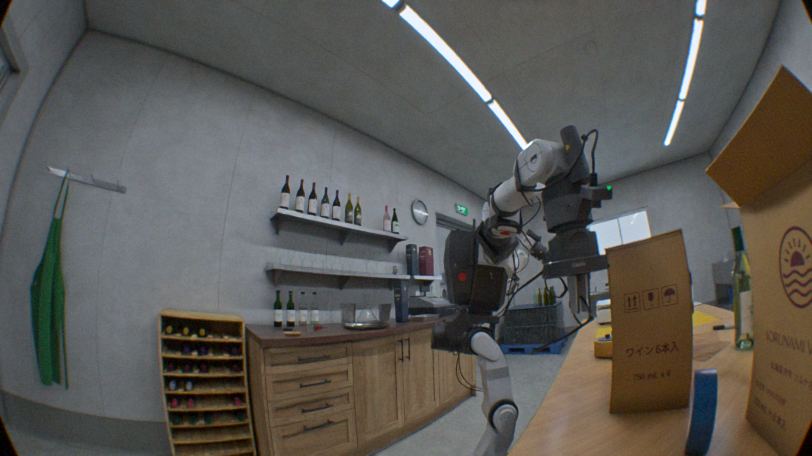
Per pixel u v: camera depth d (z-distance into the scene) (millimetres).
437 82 2125
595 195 272
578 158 340
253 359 1179
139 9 775
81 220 705
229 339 1187
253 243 1711
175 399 829
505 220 615
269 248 1804
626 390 308
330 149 2441
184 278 1261
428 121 2680
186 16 1045
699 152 2591
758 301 107
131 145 1036
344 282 2185
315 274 2066
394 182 3069
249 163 1783
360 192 2635
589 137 2799
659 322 293
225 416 1073
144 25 911
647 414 253
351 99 2286
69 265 596
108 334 744
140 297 988
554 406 430
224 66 1603
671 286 287
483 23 1510
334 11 1385
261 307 1652
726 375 184
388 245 2785
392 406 1607
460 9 1413
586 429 302
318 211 2214
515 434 1496
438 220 3947
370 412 1463
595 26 1317
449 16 1474
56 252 509
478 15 1448
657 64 1418
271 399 1034
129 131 1020
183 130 1369
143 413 765
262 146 1891
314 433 1145
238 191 1682
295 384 1165
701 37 897
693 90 1488
